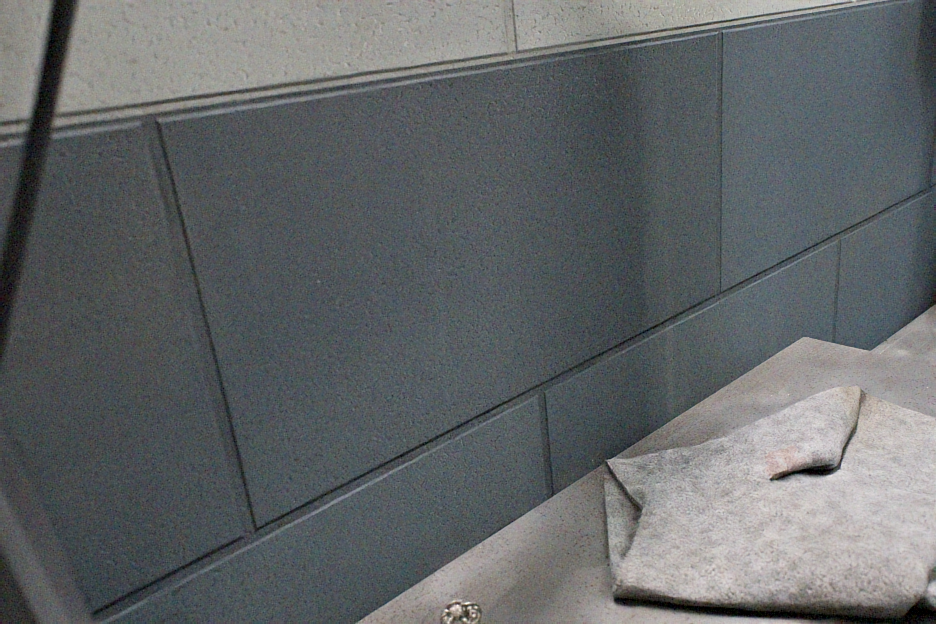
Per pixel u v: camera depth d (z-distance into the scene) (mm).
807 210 763
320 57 393
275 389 413
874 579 420
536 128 502
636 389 632
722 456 549
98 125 333
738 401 673
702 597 441
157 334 366
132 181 346
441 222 465
